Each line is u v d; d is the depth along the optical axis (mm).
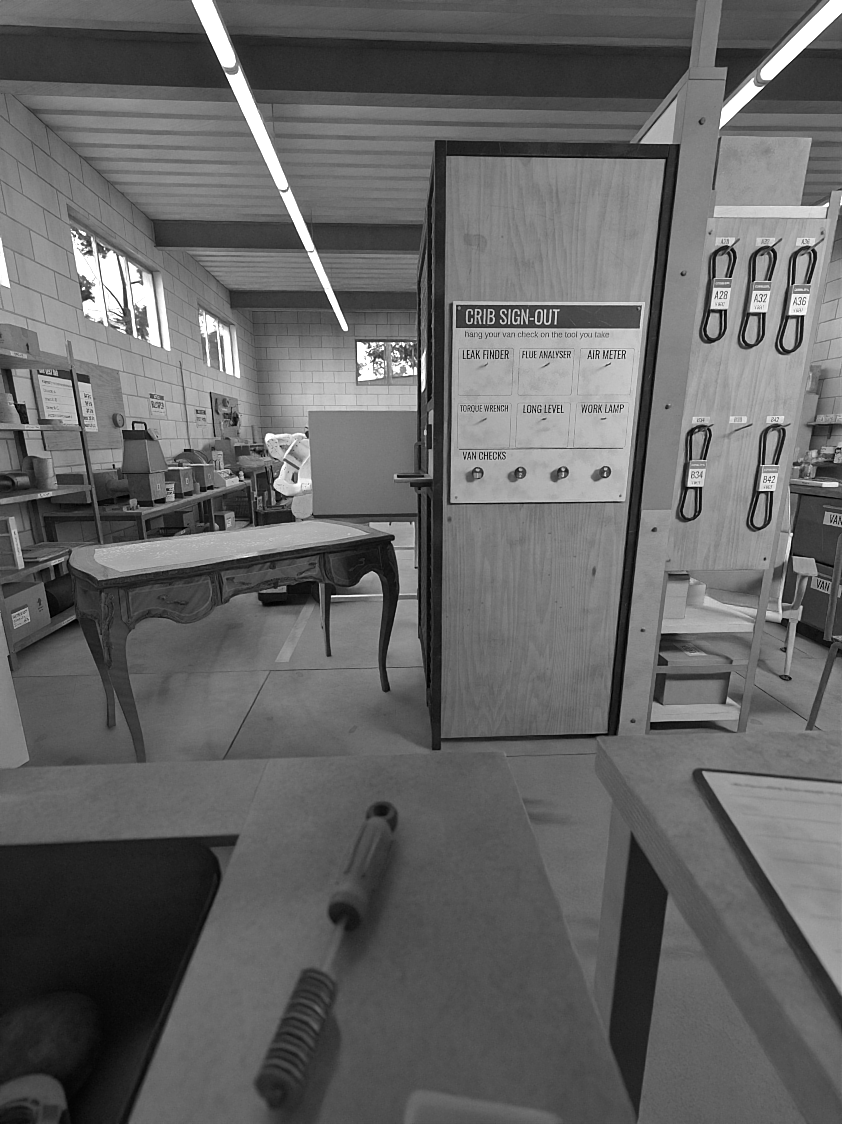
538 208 1540
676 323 1621
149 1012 419
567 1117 230
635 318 1618
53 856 384
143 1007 420
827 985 281
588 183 1530
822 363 5525
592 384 1662
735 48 2968
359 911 307
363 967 293
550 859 1466
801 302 1622
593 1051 254
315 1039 243
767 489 1766
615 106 3071
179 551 1921
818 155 4104
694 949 1212
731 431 1730
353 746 2003
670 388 1669
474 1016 268
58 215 3769
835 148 4009
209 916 325
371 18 2736
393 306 7832
